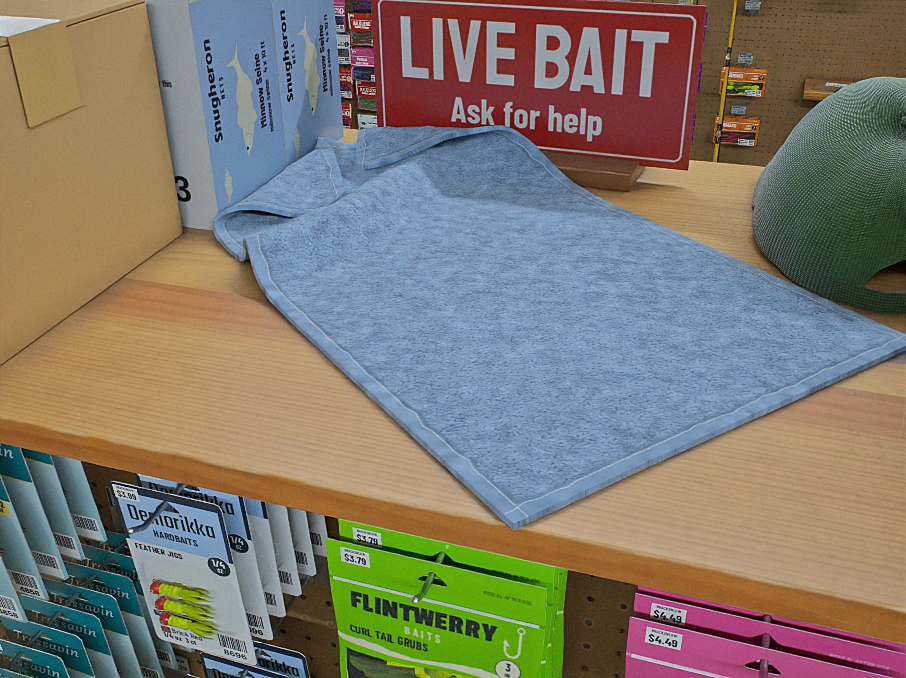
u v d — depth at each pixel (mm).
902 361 531
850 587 379
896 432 471
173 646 924
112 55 598
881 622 374
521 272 629
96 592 788
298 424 485
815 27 3712
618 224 699
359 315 579
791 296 593
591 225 698
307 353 548
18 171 532
